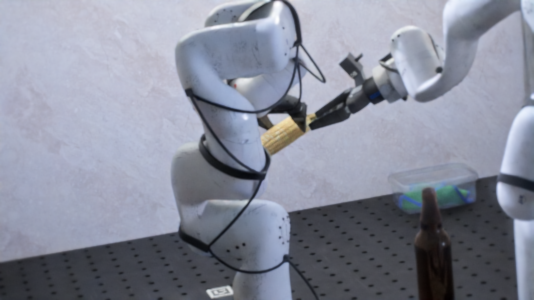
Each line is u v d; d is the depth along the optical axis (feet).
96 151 10.976
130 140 11.022
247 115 7.460
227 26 7.500
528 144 7.778
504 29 11.568
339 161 11.471
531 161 7.794
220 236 7.754
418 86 8.739
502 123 11.743
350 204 11.475
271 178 11.364
